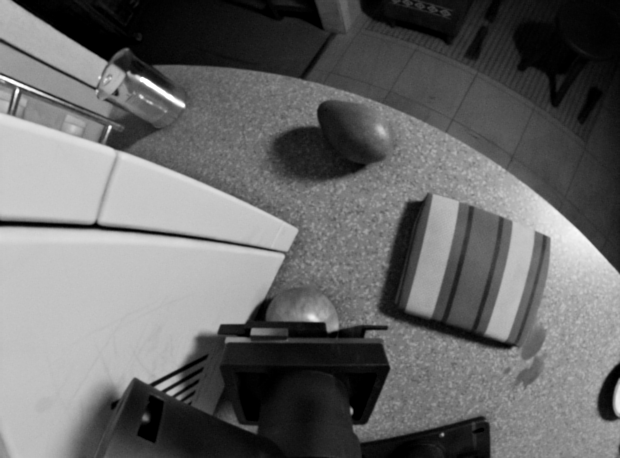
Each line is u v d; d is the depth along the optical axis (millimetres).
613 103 499
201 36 989
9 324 53
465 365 254
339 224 260
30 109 243
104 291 90
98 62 282
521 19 519
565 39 349
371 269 261
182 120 276
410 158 221
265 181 269
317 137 241
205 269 153
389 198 238
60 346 78
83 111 180
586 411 212
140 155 308
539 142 720
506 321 214
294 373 142
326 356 146
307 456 103
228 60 1007
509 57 622
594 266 180
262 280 250
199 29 975
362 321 277
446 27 594
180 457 55
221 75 245
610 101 502
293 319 227
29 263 52
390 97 879
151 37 1061
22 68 184
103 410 123
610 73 450
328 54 879
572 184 716
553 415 229
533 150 744
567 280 196
